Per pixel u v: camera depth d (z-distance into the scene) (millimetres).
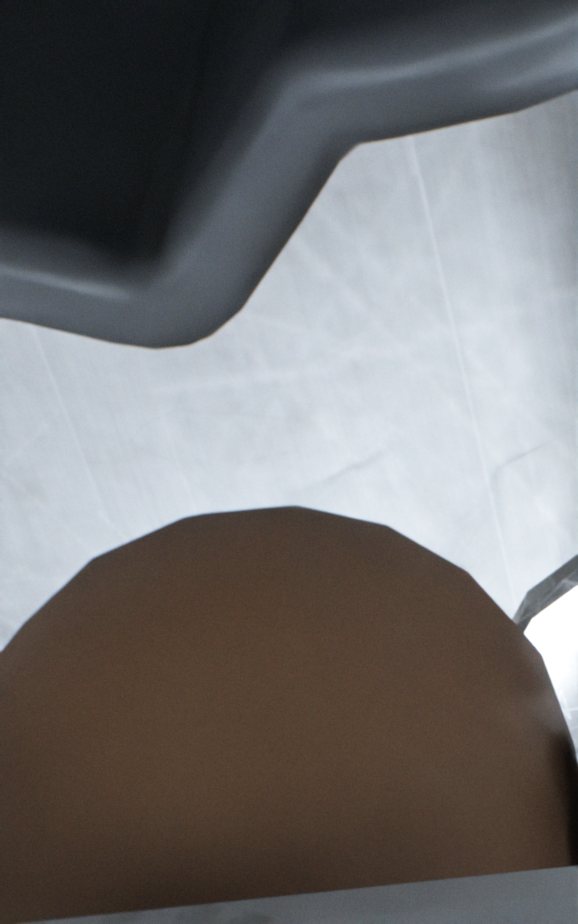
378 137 119
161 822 101
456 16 116
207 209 124
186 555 116
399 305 234
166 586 113
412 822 105
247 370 241
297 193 122
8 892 105
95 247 129
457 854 107
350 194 224
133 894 100
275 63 118
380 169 222
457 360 238
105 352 241
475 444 246
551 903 74
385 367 240
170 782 102
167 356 240
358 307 234
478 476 250
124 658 108
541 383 240
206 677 106
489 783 110
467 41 115
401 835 104
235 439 248
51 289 128
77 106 138
